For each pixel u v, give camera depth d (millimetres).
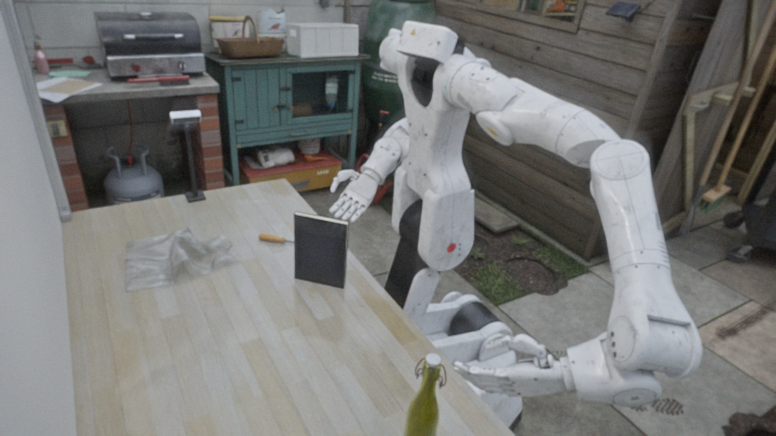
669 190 2789
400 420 1026
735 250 3039
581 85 2727
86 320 1206
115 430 958
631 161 820
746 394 2135
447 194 1244
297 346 1184
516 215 3367
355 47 2993
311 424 1001
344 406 1045
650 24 2346
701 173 3072
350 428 1000
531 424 1913
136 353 1128
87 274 1356
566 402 2019
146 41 2419
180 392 1045
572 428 1912
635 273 738
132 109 3017
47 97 2160
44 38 2640
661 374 2197
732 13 2233
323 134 3219
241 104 2851
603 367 746
